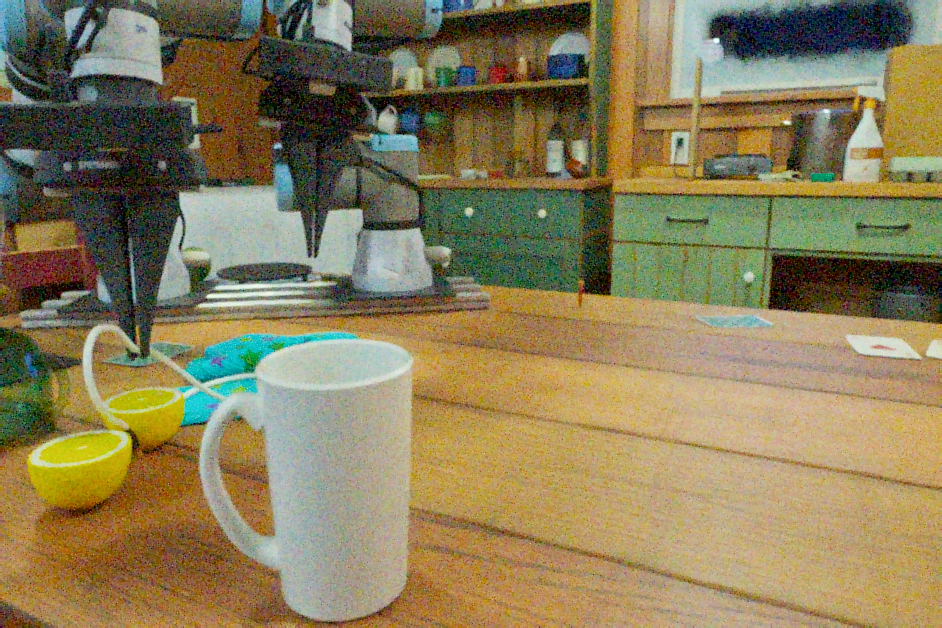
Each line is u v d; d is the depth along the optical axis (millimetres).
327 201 661
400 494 333
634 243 2463
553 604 341
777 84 2645
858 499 442
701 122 2747
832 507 432
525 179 2771
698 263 2369
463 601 344
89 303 931
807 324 895
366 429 307
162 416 509
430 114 3064
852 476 473
